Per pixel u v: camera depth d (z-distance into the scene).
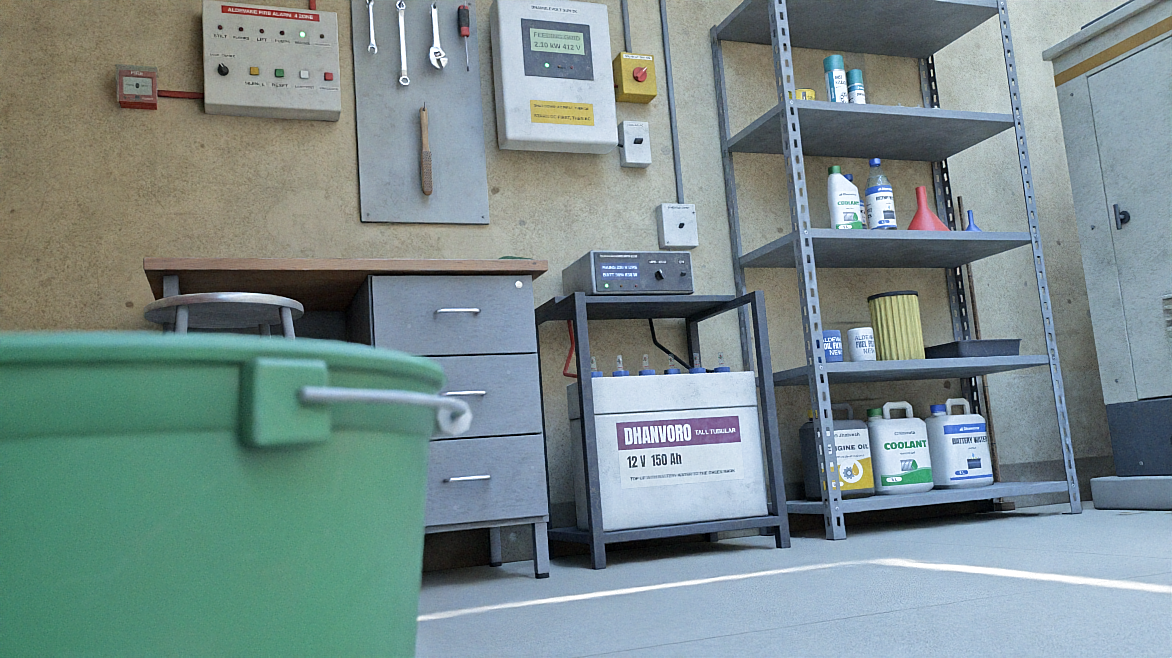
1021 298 3.577
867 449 2.926
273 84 2.670
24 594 0.274
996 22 3.758
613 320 2.999
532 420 2.295
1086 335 3.655
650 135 3.151
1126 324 3.019
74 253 2.509
